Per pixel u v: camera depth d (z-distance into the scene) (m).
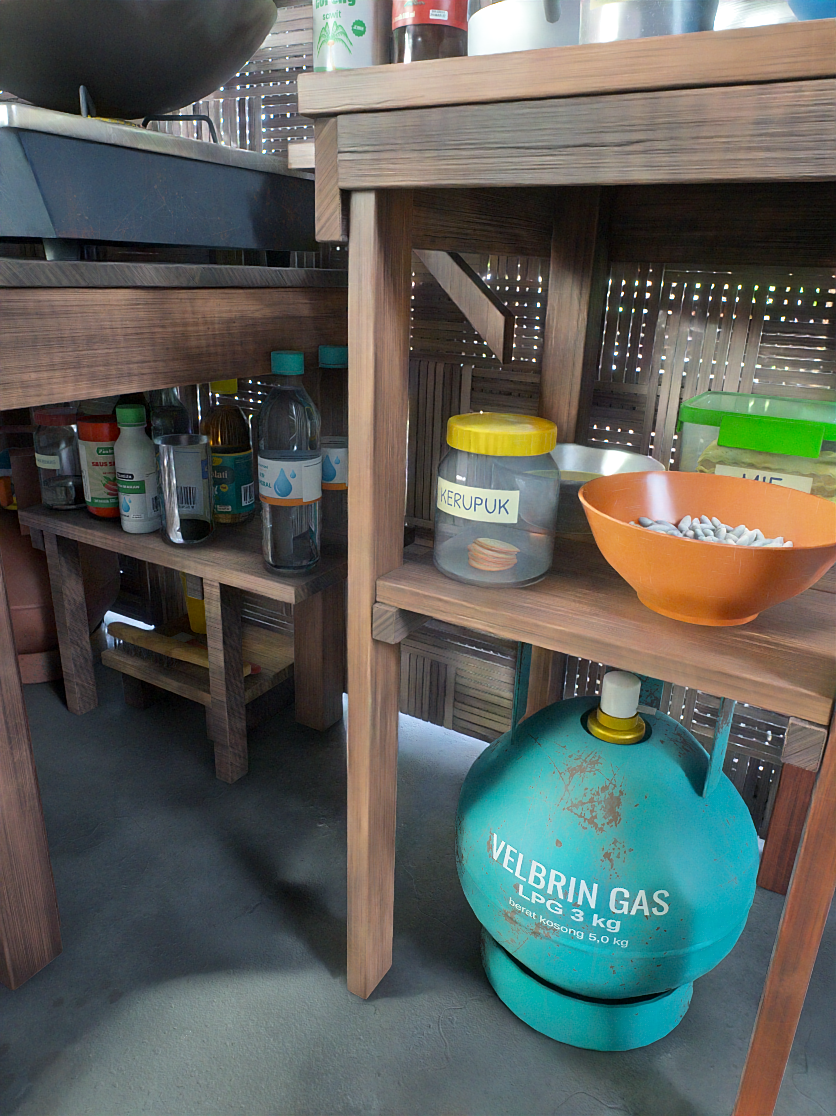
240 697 0.958
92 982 0.705
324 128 0.468
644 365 0.816
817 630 0.503
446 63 0.414
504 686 1.021
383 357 0.511
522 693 0.696
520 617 0.507
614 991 0.601
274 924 0.774
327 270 0.857
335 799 0.958
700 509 0.591
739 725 0.875
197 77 0.767
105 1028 0.663
